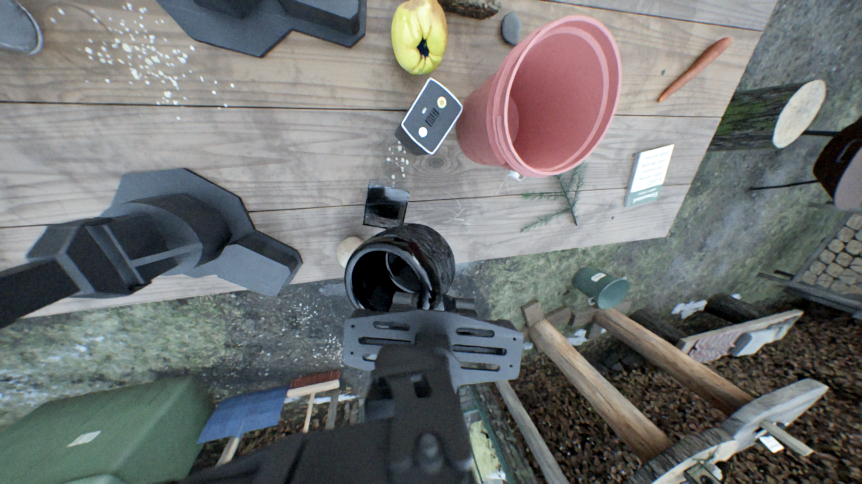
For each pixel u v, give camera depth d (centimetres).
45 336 108.9
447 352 13.7
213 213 37.5
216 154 36.5
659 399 179.9
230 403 143.2
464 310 20.5
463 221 52.1
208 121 34.6
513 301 175.2
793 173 189.8
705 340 180.5
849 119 178.1
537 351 204.3
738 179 177.1
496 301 170.8
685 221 183.2
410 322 17.1
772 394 107.7
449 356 13.7
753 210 198.2
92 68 29.8
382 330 17.3
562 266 171.7
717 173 168.9
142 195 35.7
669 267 204.4
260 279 41.2
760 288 263.8
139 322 116.4
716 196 179.3
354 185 43.4
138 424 108.9
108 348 118.2
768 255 236.6
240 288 46.5
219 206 38.8
